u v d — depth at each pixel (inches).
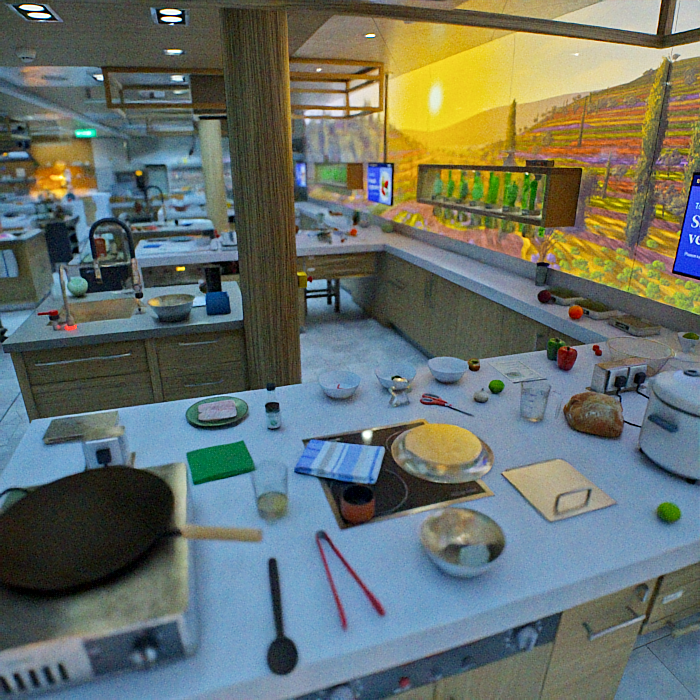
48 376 99.37
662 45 70.62
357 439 59.22
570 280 122.27
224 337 107.42
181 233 248.10
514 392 70.97
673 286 94.95
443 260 162.30
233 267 182.92
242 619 35.92
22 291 234.55
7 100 213.07
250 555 41.94
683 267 81.40
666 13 69.12
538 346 113.34
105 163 554.29
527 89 128.42
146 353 103.92
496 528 41.01
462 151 163.22
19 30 102.80
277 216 94.68
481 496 48.98
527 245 137.04
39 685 29.50
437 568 40.47
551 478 51.36
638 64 95.50
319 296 225.22
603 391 69.62
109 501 42.77
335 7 56.18
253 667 32.36
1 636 28.82
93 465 52.55
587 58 107.70
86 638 29.30
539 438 59.24
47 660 29.03
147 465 54.41
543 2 103.58
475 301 137.51
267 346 103.77
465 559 39.59
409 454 54.31
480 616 36.55
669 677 66.08
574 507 46.97
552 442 58.36
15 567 34.81
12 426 132.79
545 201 114.53
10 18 93.77
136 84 184.68
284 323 103.01
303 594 38.09
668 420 50.15
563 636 43.57
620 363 70.23
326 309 235.28
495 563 40.87
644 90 95.13
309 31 112.84
